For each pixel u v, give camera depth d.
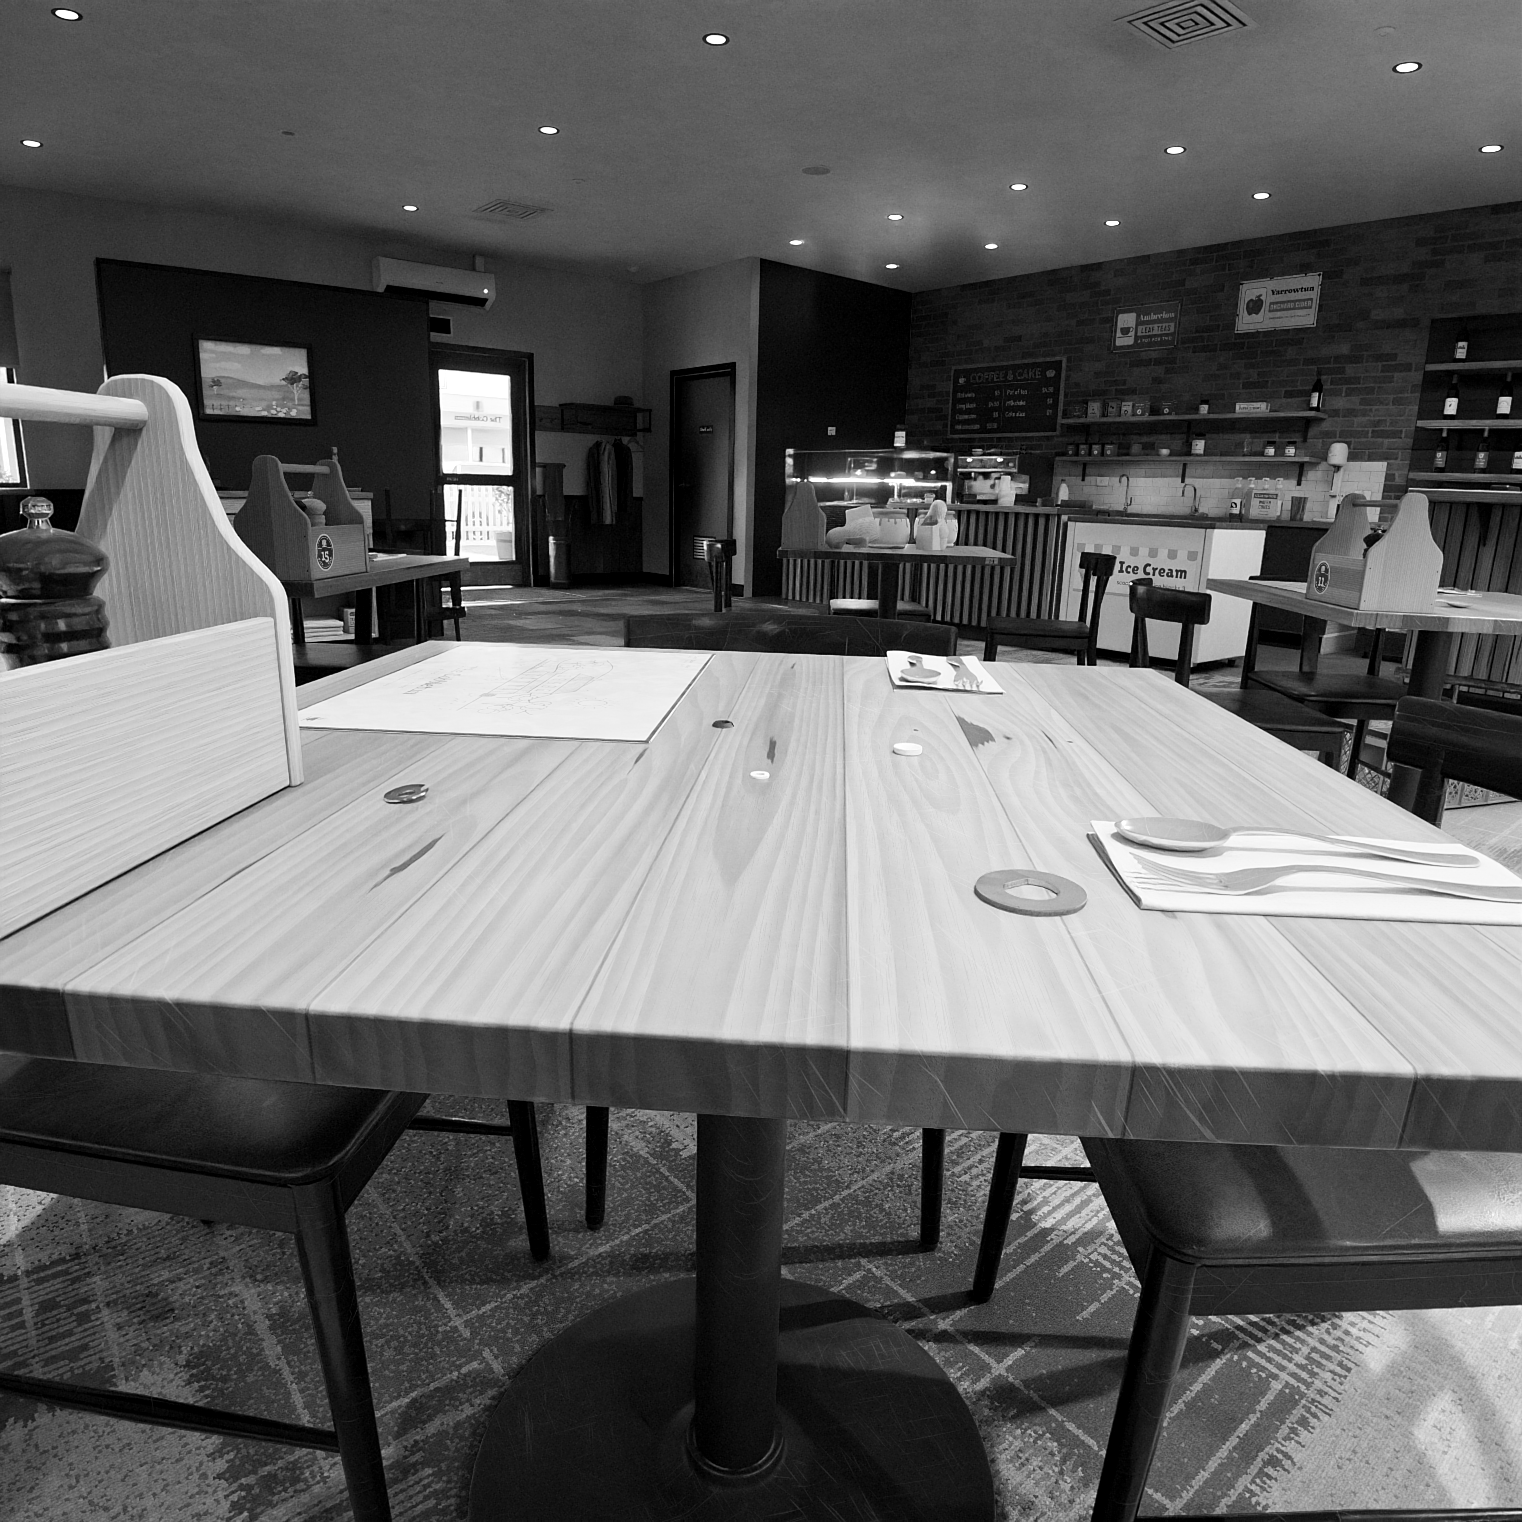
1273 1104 0.322
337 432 5.684
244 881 0.444
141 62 4.643
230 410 5.293
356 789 0.585
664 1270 1.195
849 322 9.441
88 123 5.436
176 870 0.453
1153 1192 0.671
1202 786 0.645
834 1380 1.016
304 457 5.600
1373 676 2.916
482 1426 0.975
